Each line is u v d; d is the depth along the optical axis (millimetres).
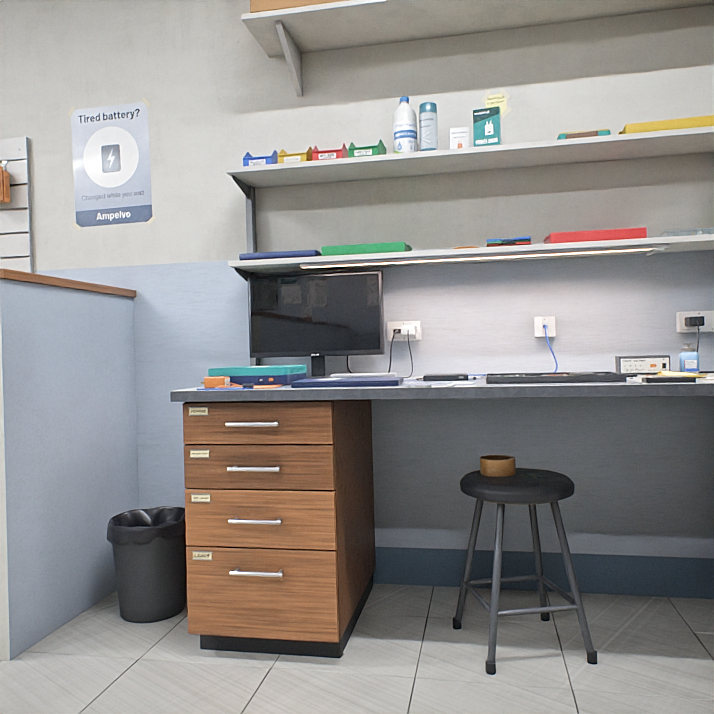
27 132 2750
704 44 2250
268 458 1864
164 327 2644
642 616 2136
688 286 2268
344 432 1974
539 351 2365
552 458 2361
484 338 2402
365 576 2255
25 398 2028
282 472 1857
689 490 2276
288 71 2532
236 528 1885
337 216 2502
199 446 1904
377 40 2427
